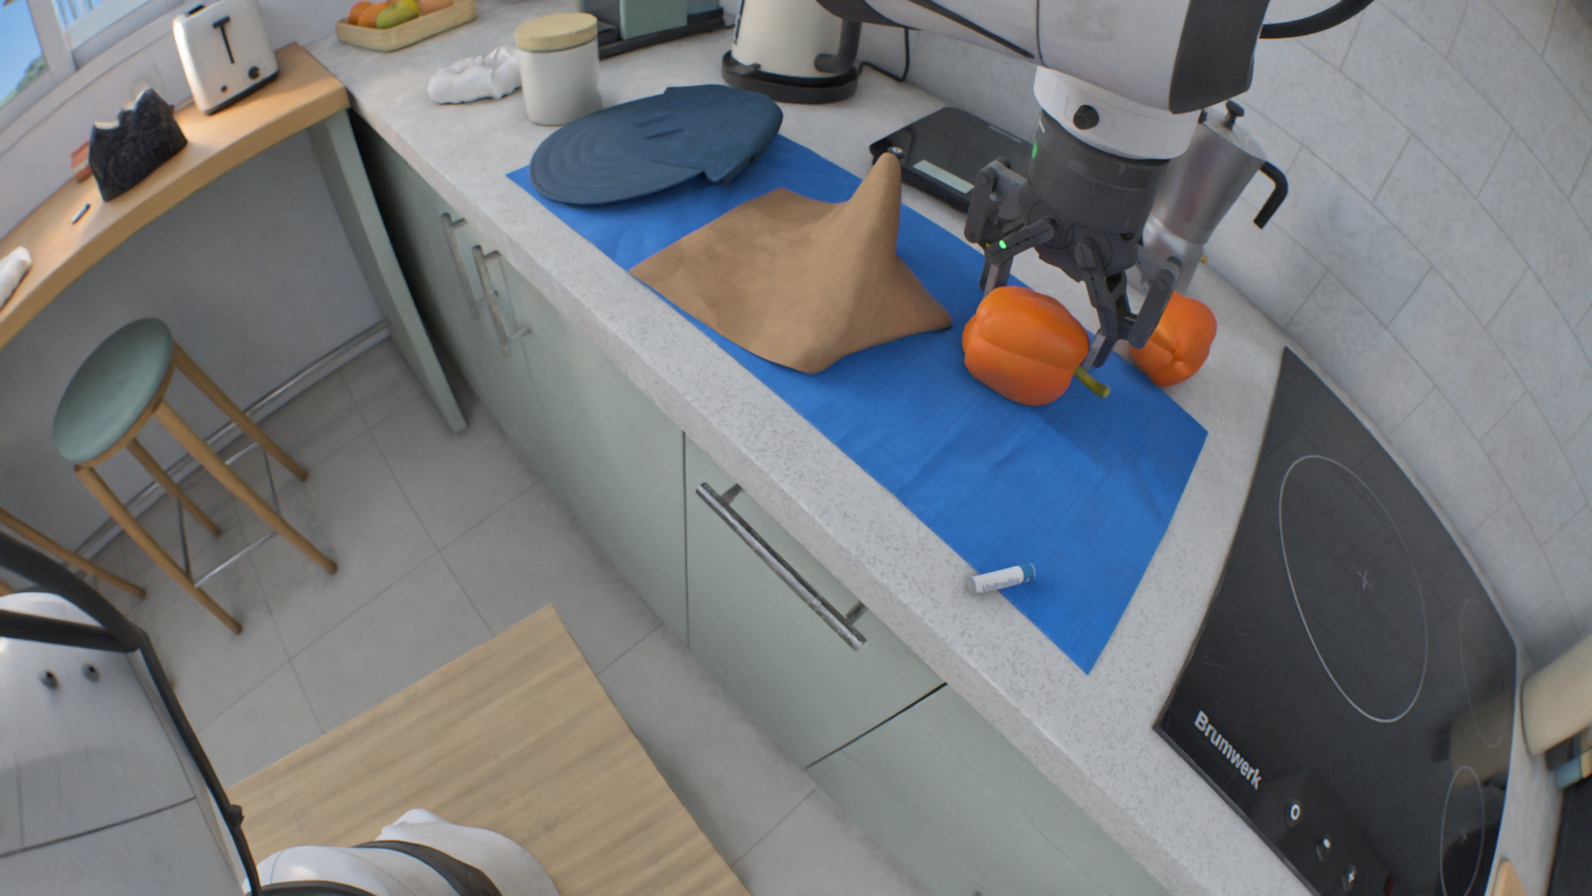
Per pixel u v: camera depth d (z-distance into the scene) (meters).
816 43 0.608
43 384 0.807
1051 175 0.268
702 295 0.441
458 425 1.434
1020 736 0.300
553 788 0.401
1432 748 0.228
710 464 0.527
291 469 1.283
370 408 1.480
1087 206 0.262
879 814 0.773
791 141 0.598
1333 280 0.428
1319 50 0.308
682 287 0.443
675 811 0.399
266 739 0.976
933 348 0.429
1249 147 0.348
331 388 1.513
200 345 1.160
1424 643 0.285
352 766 0.388
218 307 1.148
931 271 0.483
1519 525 0.269
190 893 0.083
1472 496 0.335
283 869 0.171
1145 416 0.410
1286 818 0.228
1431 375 0.354
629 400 0.594
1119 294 0.317
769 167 0.560
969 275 0.485
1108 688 0.293
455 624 1.180
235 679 1.035
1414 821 0.197
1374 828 0.206
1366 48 0.260
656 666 1.166
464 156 0.567
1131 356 0.449
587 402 0.707
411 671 1.112
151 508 1.242
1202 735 0.267
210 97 0.653
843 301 0.394
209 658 1.049
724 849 0.971
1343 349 0.451
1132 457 0.386
